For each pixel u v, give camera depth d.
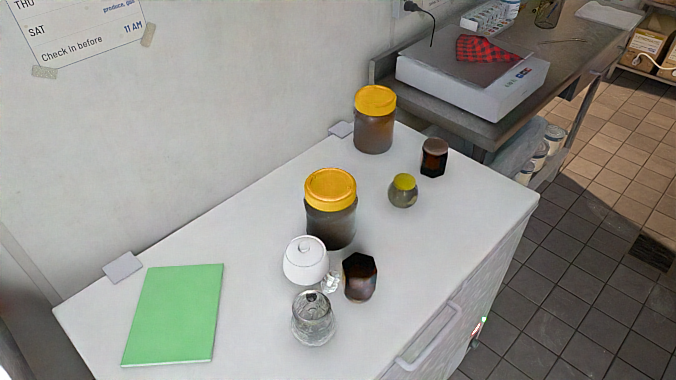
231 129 1.195
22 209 0.894
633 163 2.582
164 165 1.094
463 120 1.347
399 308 0.948
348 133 1.379
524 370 1.719
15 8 0.726
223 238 1.088
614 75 3.287
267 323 0.924
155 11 0.894
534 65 1.413
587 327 1.845
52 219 0.951
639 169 2.546
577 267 2.063
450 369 1.552
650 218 2.277
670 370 1.715
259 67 1.161
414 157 1.303
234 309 0.948
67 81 0.839
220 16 1.006
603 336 1.817
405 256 1.046
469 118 1.354
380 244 1.072
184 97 1.041
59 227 0.972
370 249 1.061
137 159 1.030
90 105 0.892
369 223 1.120
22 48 0.761
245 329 0.915
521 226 1.230
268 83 1.211
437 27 1.624
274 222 1.124
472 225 1.113
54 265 1.008
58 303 1.063
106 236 1.072
